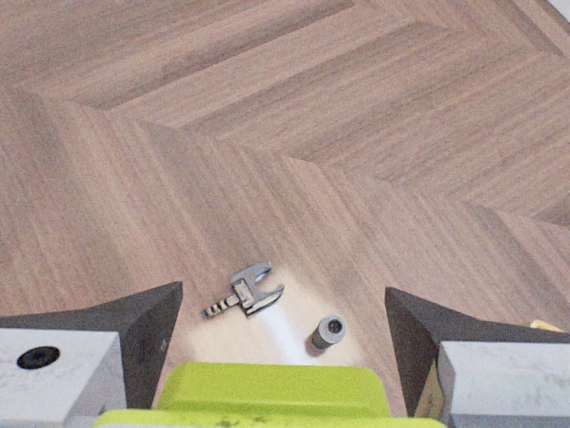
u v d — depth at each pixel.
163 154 0.434
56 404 0.084
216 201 0.421
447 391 0.100
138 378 0.121
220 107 0.458
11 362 0.096
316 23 0.506
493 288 0.409
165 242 0.403
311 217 0.422
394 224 0.425
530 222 0.435
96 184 0.419
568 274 0.419
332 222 0.421
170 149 0.437
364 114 0.467
